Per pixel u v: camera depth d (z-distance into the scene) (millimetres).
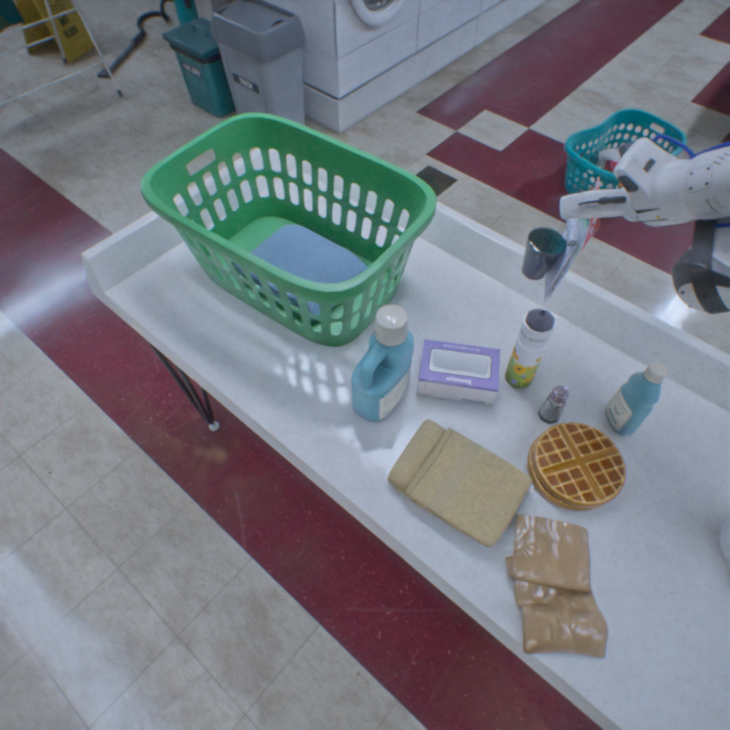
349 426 1149
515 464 1101
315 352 1260
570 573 951
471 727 1525
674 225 2742
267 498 1907
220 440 2036
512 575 944
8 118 3261
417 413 1168
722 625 931
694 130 3229
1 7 3026
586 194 834
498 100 3407
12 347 2279
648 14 4115
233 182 1410
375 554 1798
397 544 1024
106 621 1677
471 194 2874
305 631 1664
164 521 1858
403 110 3336
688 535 1020
